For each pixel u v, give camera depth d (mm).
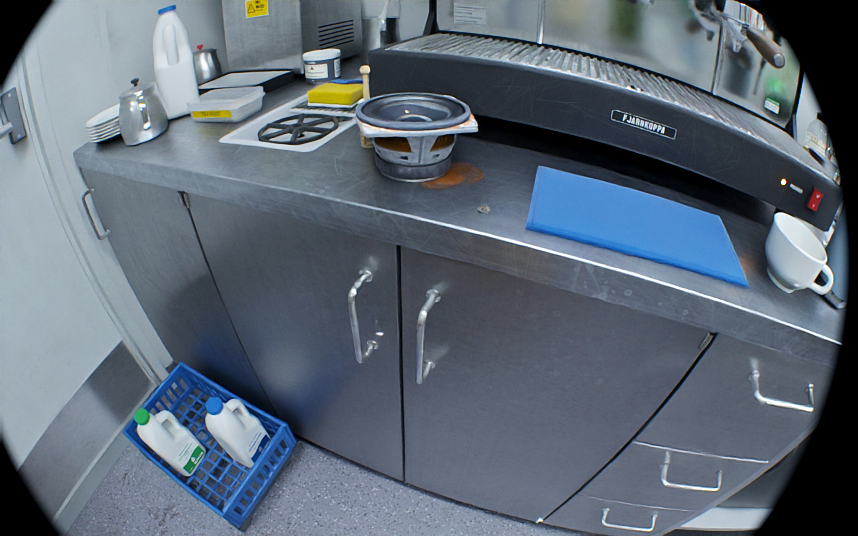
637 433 460
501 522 894
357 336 491
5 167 517
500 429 569
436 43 528
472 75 462
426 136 383
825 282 268
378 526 897
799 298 279
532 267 361
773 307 273
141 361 1091
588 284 345
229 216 523
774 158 322
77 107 641
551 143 537
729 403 354
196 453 845
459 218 381
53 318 750
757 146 330
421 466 781
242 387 944
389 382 606
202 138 582
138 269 822
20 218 600
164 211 600
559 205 396
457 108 418
